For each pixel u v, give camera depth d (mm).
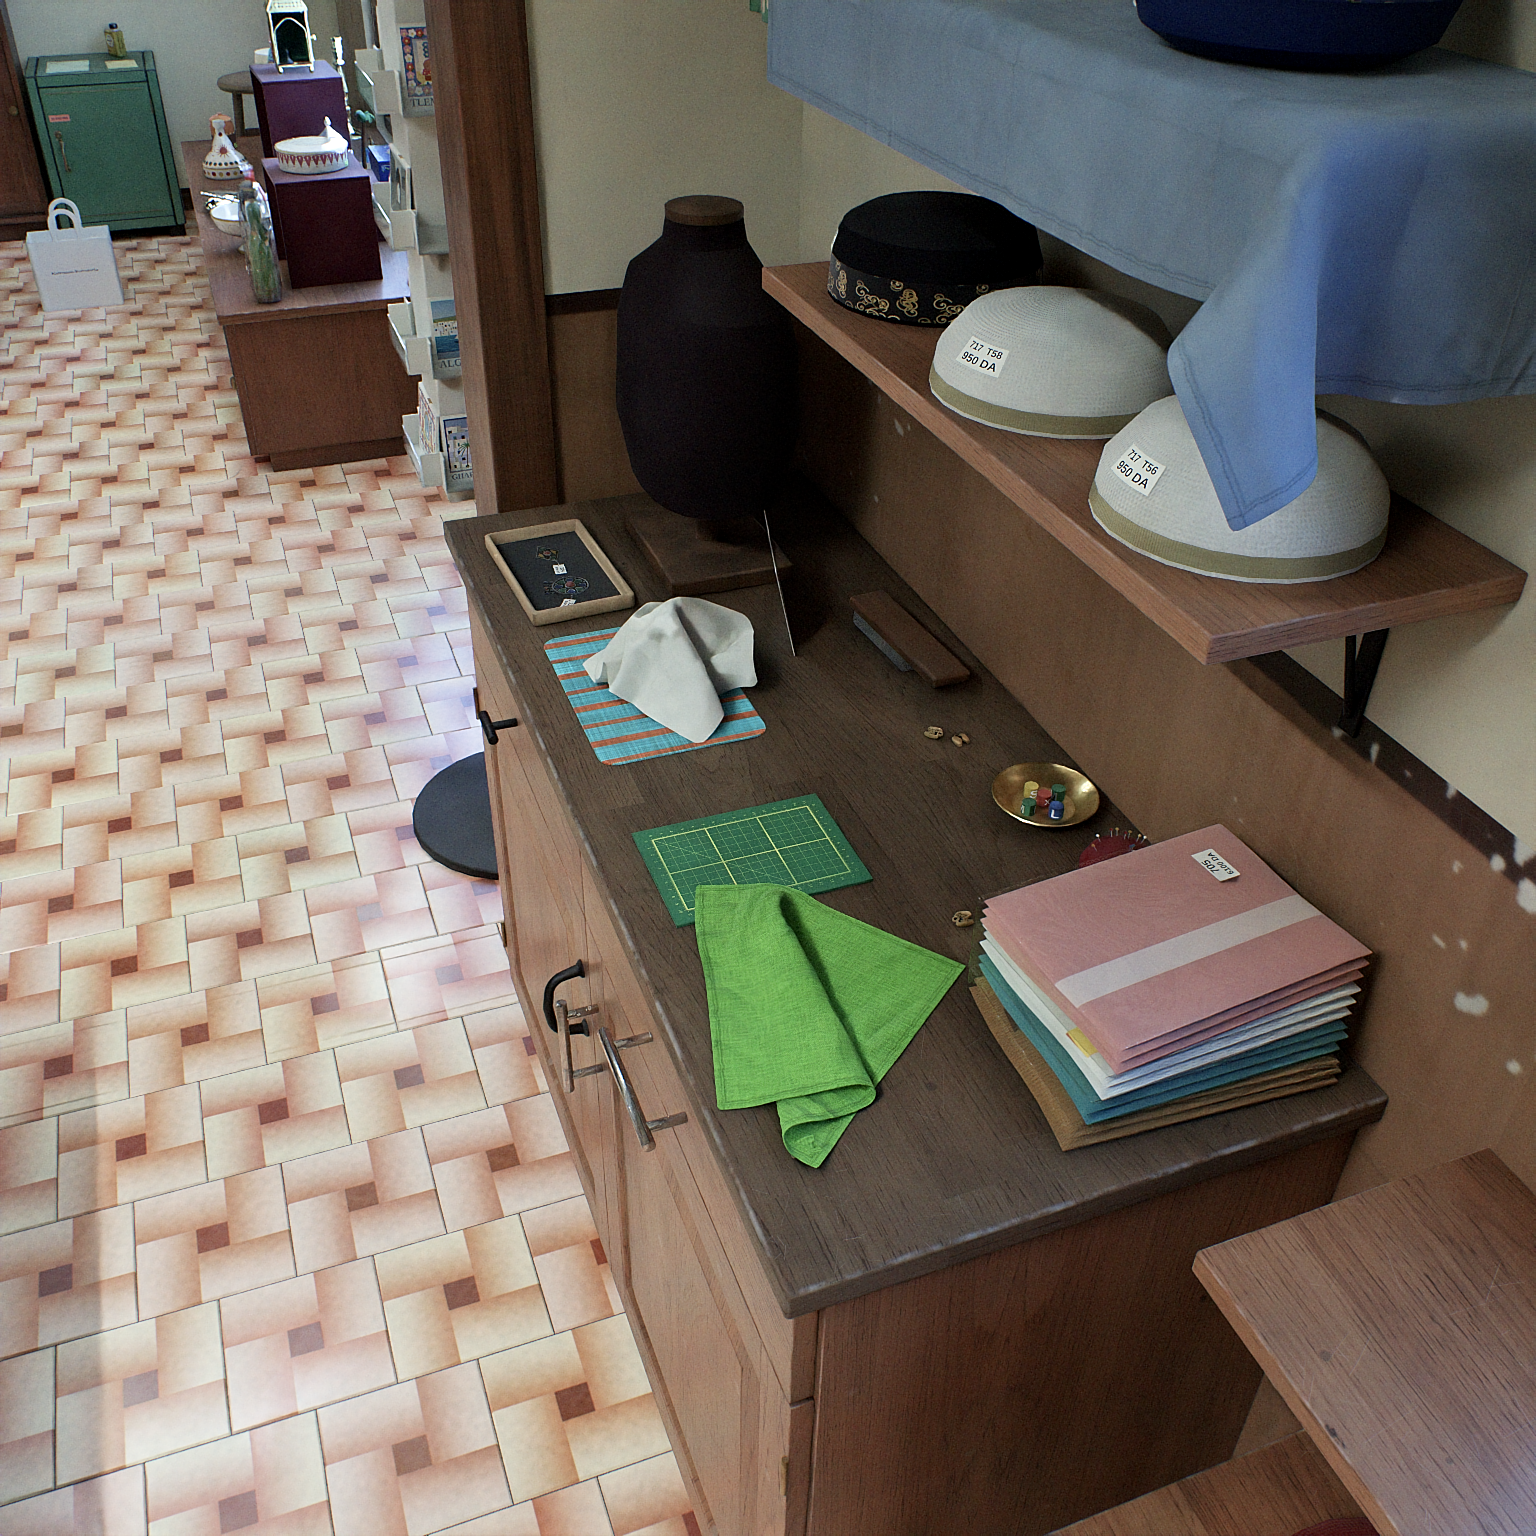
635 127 1678
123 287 5221
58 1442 1725
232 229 3989
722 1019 1133
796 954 1161
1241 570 849
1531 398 844
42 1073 2197
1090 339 1014
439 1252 1956
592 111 1651
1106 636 1331
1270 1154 1062
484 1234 1981
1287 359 668
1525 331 752
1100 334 1019
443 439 2205
